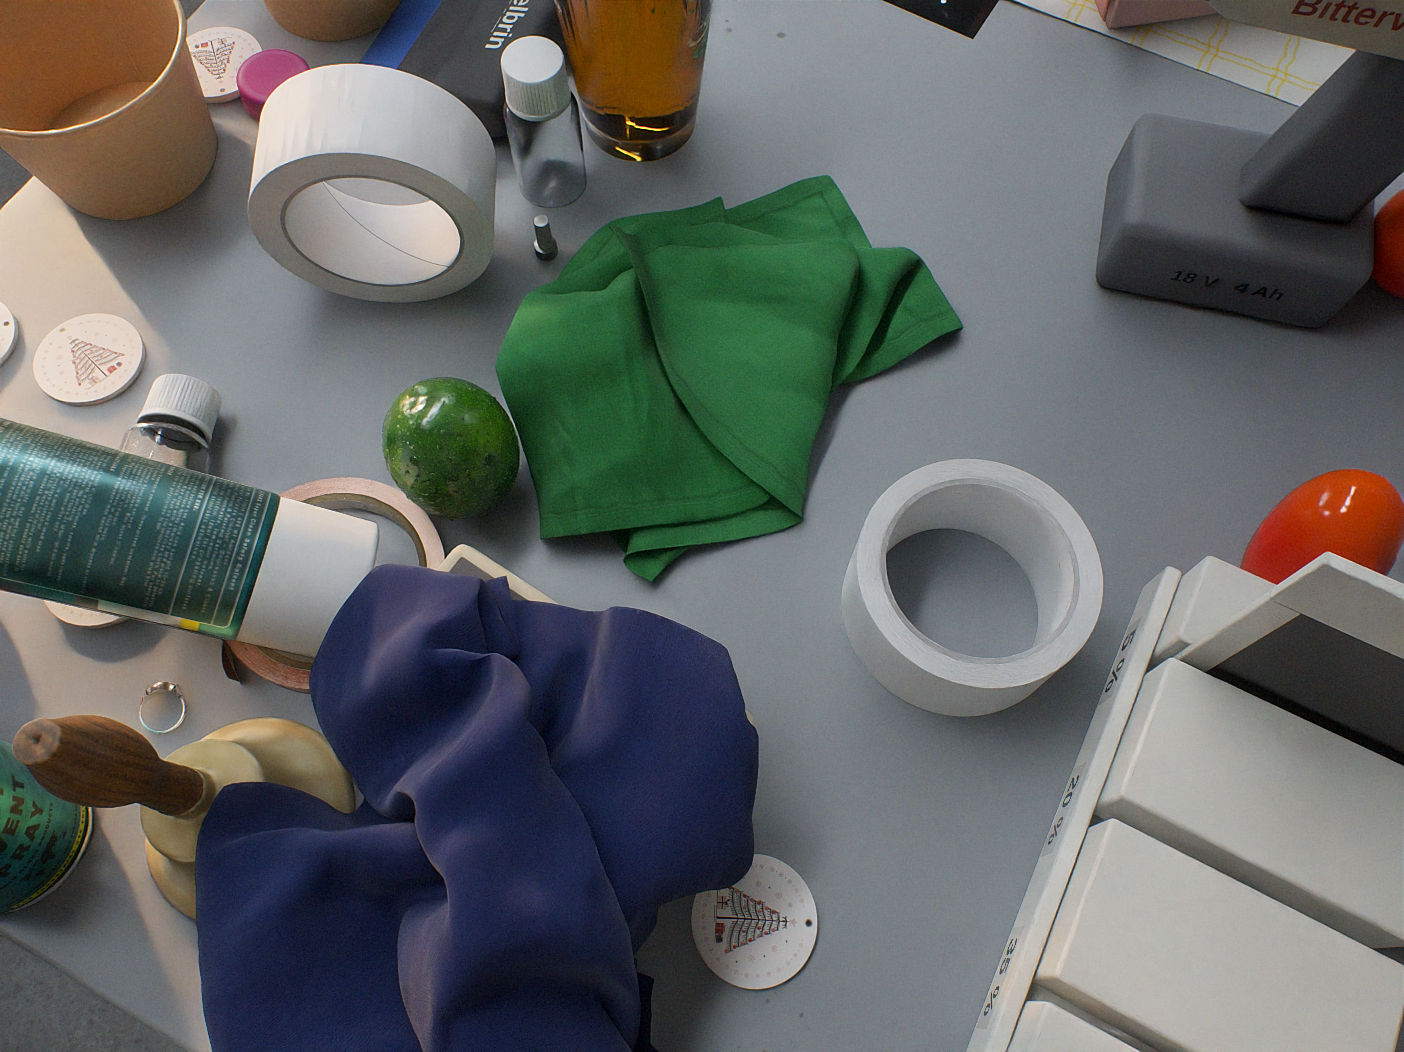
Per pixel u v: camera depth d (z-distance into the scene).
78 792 0.320
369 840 0.376
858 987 0.431
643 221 0.556
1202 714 0.425
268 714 0.470
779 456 0.505
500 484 0.474
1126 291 0.557
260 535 0.423
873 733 0.470
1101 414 0.534
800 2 0.639
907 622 0.439
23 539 0.392
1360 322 0.557
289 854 0.378
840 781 0.462
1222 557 0.505
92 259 0.561
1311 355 0.549
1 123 0.552
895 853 0.451
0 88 0.555
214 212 0.574
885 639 0.438
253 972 0.359
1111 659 0.485
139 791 0.342
